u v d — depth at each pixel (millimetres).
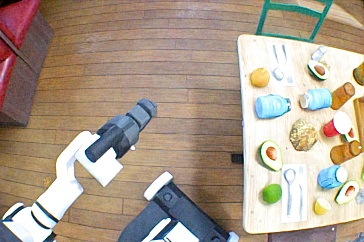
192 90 1687
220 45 1793
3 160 1555
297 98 856
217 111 1641
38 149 1581
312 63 854
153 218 1290
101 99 1680
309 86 870
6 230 248
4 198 1467
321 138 810
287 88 867
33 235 420
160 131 1607
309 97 789
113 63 1763
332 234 964
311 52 917
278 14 1898
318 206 699
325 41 1823
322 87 869
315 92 785
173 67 1741
